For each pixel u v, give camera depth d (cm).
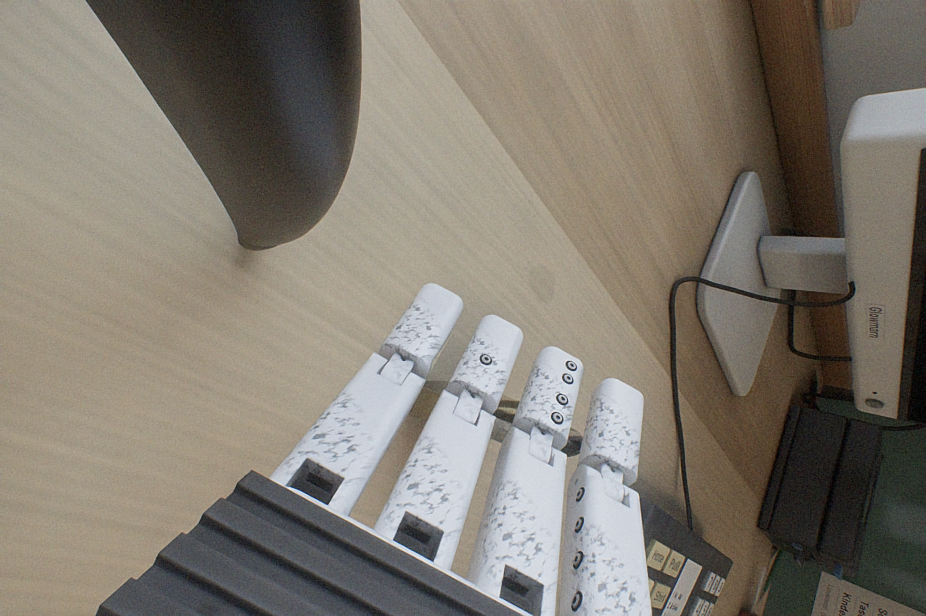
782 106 49.4
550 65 24.8
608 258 31.6
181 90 6.6
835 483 70.2
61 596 13.4
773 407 70.6
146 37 5.9
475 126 21.8
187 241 14.3
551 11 24.3
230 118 6.8
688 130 37.4
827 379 96.7
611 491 11.9
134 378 13.9
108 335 13.3
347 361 18.8
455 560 25.0
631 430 13.2
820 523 69.0
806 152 52.9
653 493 42.7
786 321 68.8
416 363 12.6
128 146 13.0
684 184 38.3
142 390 14.1
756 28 43.9
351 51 6.5
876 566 85.7
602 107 28.7
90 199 12.6
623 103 30.2
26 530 12.6
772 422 71.5
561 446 12.7
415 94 19.3
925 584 81.4
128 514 14.2
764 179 52.5
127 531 14.3
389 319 19.9
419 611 5.8
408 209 19.8
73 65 12.0
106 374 13.4
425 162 20.1
